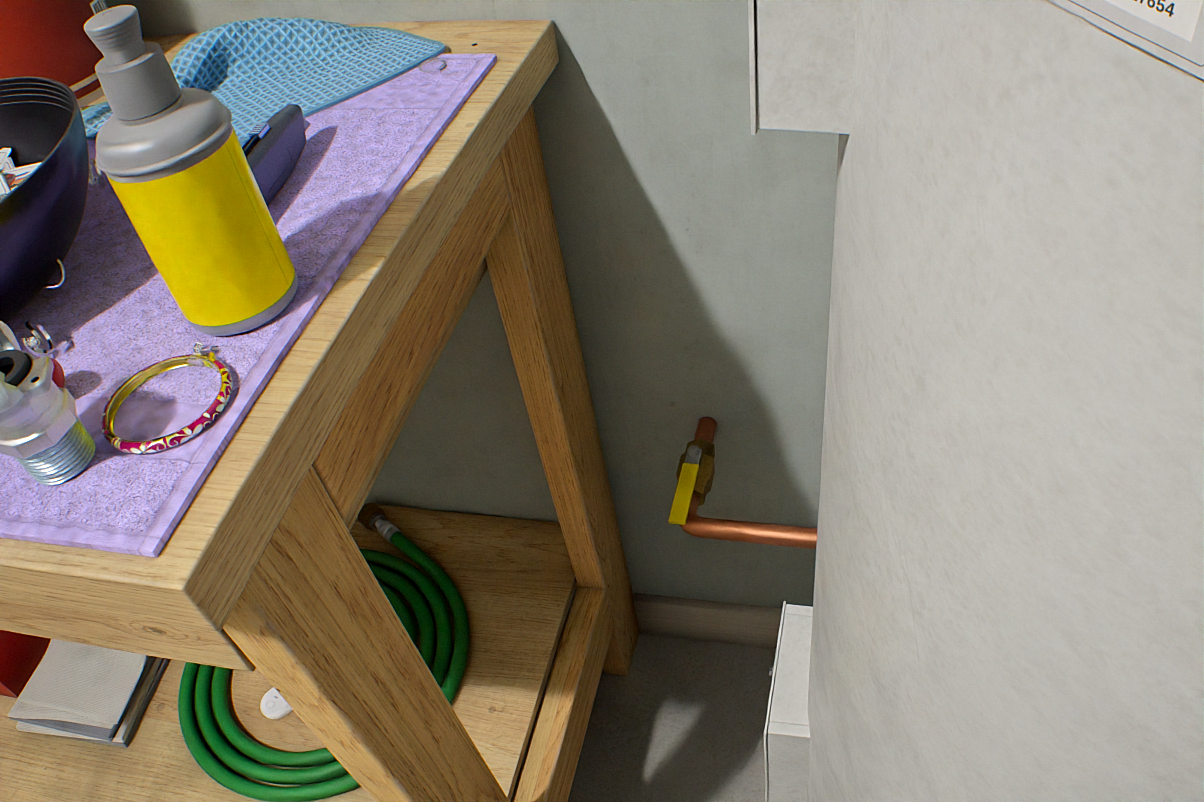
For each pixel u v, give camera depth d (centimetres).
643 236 85.6
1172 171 17.7
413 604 113.0
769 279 87.7
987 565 30.8
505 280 80.4
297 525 49.2
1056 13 18.2
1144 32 16.5
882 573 39.4
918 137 25.2
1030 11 18.9
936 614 35.6
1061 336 22.8
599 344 97.2
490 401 106.4
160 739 103.2
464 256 66.5
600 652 118.5
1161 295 19.5
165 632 50.3
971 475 29.2
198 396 42.7
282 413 42.4
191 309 43.6
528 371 89.1
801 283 87.6
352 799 99.0
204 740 103.2
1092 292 21.2
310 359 44.7
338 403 46.9
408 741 65.5
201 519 38.4
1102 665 28.3
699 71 72.0
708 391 100.6
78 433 39.1
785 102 31.2
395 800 67.2
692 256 86.8
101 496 38.8
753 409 101.9
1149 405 21.4
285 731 104.0
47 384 35.8
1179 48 16.1
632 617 135.1
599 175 80.9
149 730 103.9
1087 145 19.2
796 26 29.0
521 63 64.8
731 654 138.3
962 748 39.1
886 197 28.5
